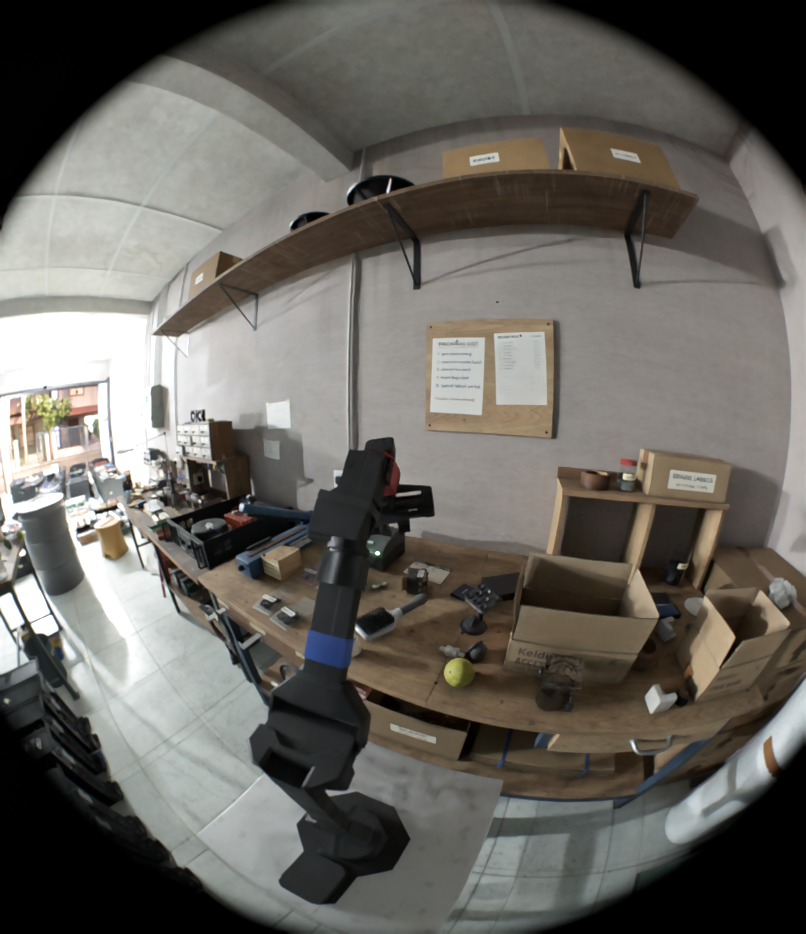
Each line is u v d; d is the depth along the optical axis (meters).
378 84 0.509
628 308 0.784
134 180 0.547
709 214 0.439
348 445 1.365
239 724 0.863
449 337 1.086
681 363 0.733
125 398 3.353
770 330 0.450
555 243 0.836
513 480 1.102
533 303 0.936
